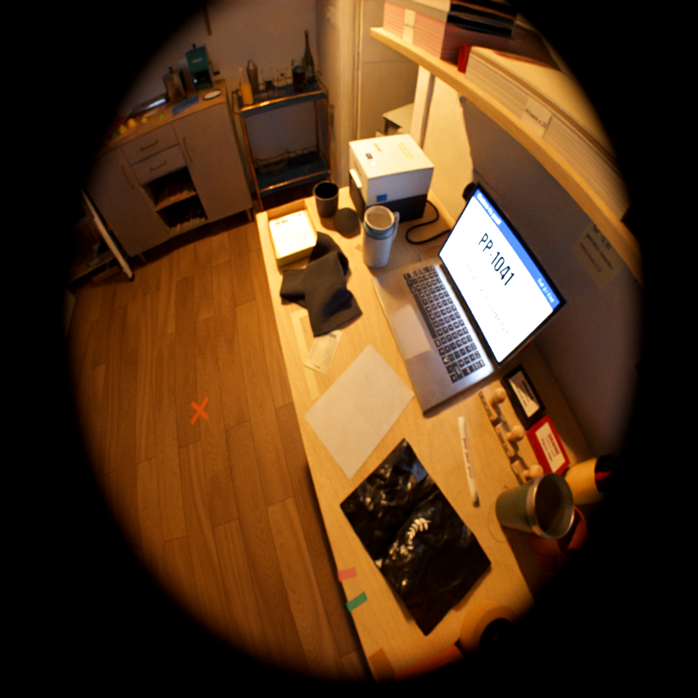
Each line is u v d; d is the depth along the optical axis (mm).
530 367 590
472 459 494
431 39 421
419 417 535
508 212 626
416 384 556
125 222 1540
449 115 725
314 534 1137
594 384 477
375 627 356
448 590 378
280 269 712
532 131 293
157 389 1428
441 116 760
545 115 268
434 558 396
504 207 635
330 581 1040
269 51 1582
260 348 1590
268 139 2058
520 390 542
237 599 968
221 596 965
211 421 1366
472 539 413
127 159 1287
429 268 710
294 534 1133
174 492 1169
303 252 715
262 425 1374
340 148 1781
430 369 572
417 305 650
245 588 997
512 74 292
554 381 572
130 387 1417
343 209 782
